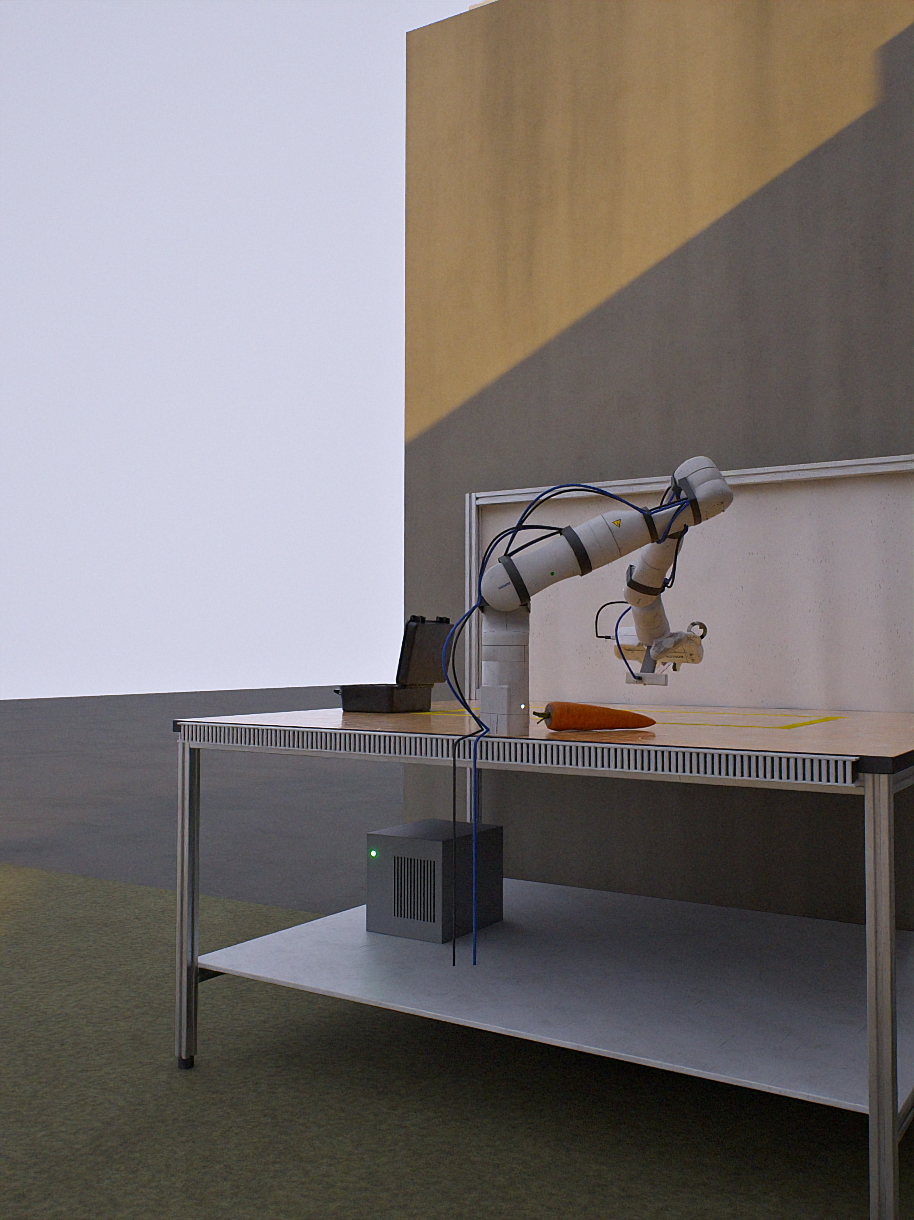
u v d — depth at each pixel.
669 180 3.428
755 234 3.281
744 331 3.288
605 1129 2.226
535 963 2.568
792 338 3.213
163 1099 2.370
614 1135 2.198
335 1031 2.793
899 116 3.080
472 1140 2.175
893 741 2.007
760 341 3.262
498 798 3.665
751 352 3.275
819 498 3.086
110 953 3.504
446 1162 2.082
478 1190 1.974
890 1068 1.716
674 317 3.404
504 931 2.859
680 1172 2.043
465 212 3.813
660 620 2.445
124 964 3.382
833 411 3.146
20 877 4.663
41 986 3.161
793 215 3.224
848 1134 2.205
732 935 2.822
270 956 2.623
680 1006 2.261
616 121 3.529
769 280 3.254
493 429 3.725
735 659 3.196
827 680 3.054
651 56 3.474
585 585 3.469
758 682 3.161
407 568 3.887
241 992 3.109
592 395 3.539
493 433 3.724
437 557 3.823
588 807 3.496
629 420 3.469
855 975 2.478
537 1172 2.042
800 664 3.105
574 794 3.523
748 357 3.279
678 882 3.334
